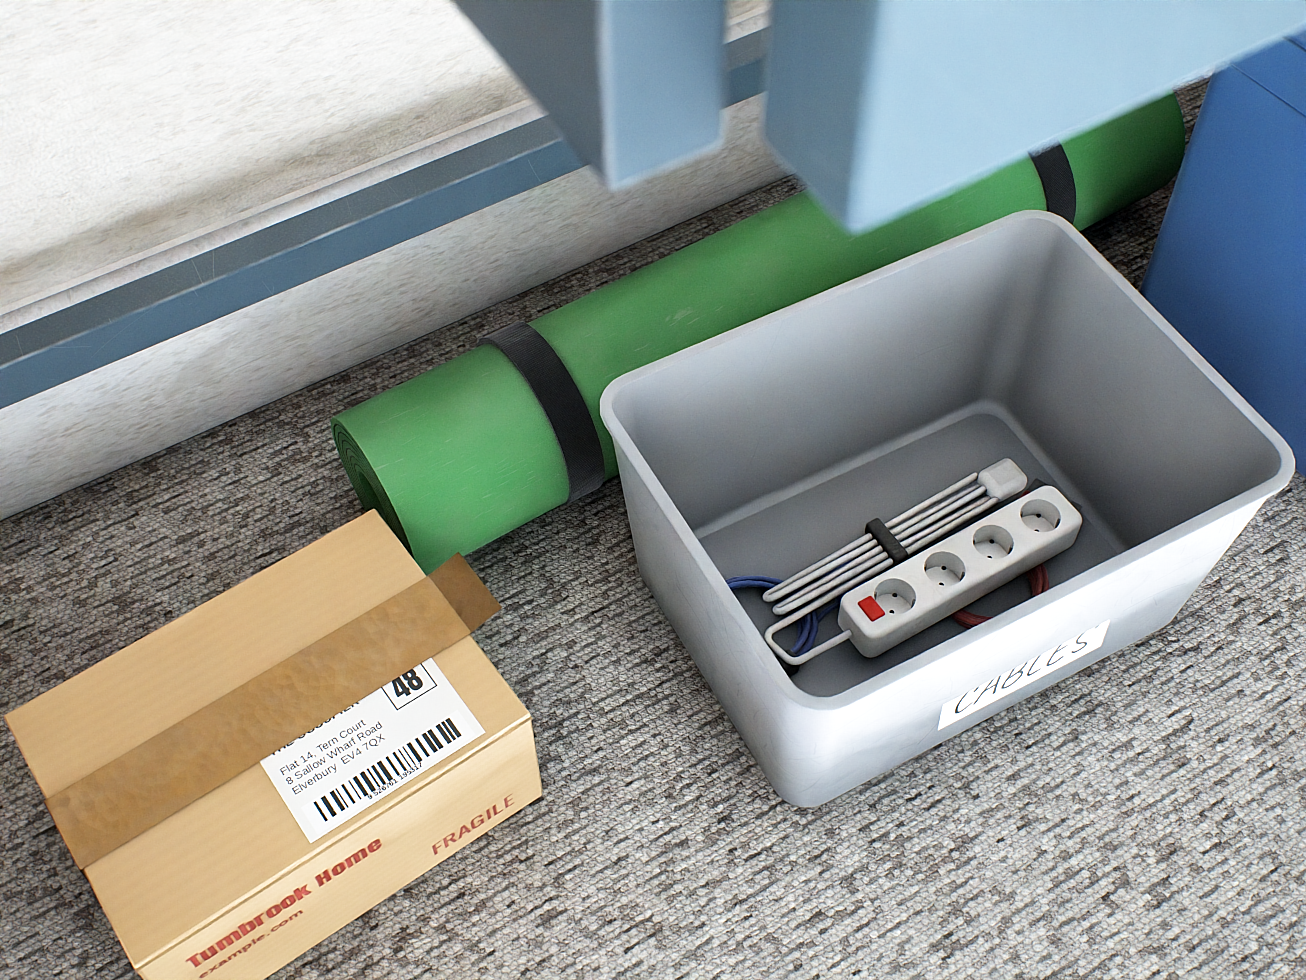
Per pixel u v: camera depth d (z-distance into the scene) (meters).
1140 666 0.886
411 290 1.005
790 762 0.779
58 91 0.782
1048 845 0.822
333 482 0.973
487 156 0.874
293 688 0.772
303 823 0.729
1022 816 0.832
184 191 0.869
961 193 0.975
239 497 0.966
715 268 0.928
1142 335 0.846
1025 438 0.981
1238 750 0.854
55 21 0.753
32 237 0.837
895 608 0.881
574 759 0.856
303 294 0.955
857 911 0.802
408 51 0.883
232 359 0.963
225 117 0.848
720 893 0.808
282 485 0.972
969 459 0.973
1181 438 0.846
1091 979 0.779
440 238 0.984
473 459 0.861
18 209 0.819
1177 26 0.157
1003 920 0.798
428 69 0.900
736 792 0.843
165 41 0.794
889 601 0.883
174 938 0.697
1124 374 0.872
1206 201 0.913
